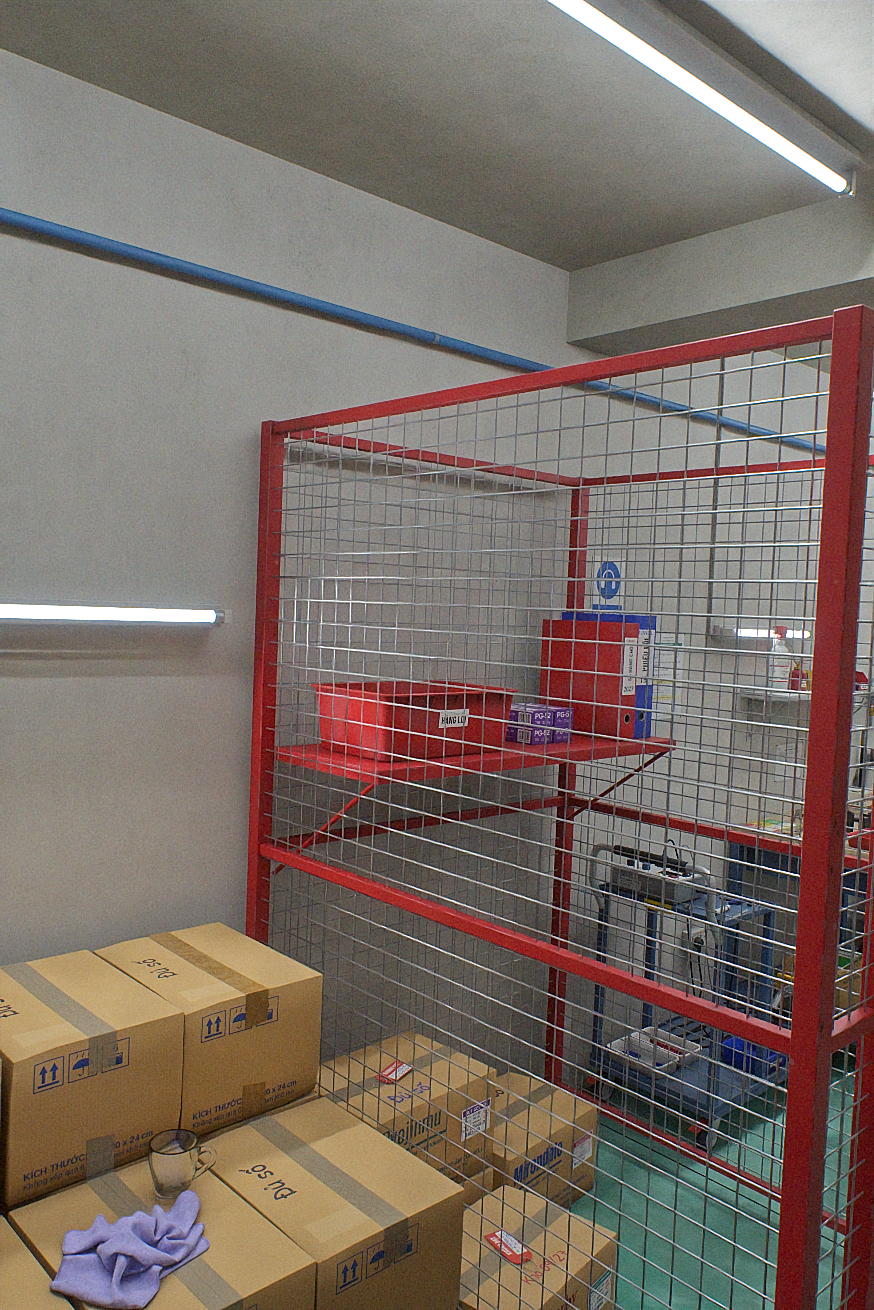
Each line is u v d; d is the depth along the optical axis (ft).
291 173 7.791
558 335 9.985
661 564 11.407
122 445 7.012
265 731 7.650
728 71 6.005
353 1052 8.208
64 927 6.955
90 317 6.801
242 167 7.501
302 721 8.197
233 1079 6.078
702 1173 9.485
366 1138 6.002
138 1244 4.729
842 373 4.291
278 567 7.634
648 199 8.201
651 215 8.527
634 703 8.939
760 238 8.503
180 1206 5.162
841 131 6.936
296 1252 4.922
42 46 6.263
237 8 5.776
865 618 14.974
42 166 6.524
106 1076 5.507
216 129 7.280
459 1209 5.503
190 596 7.441
